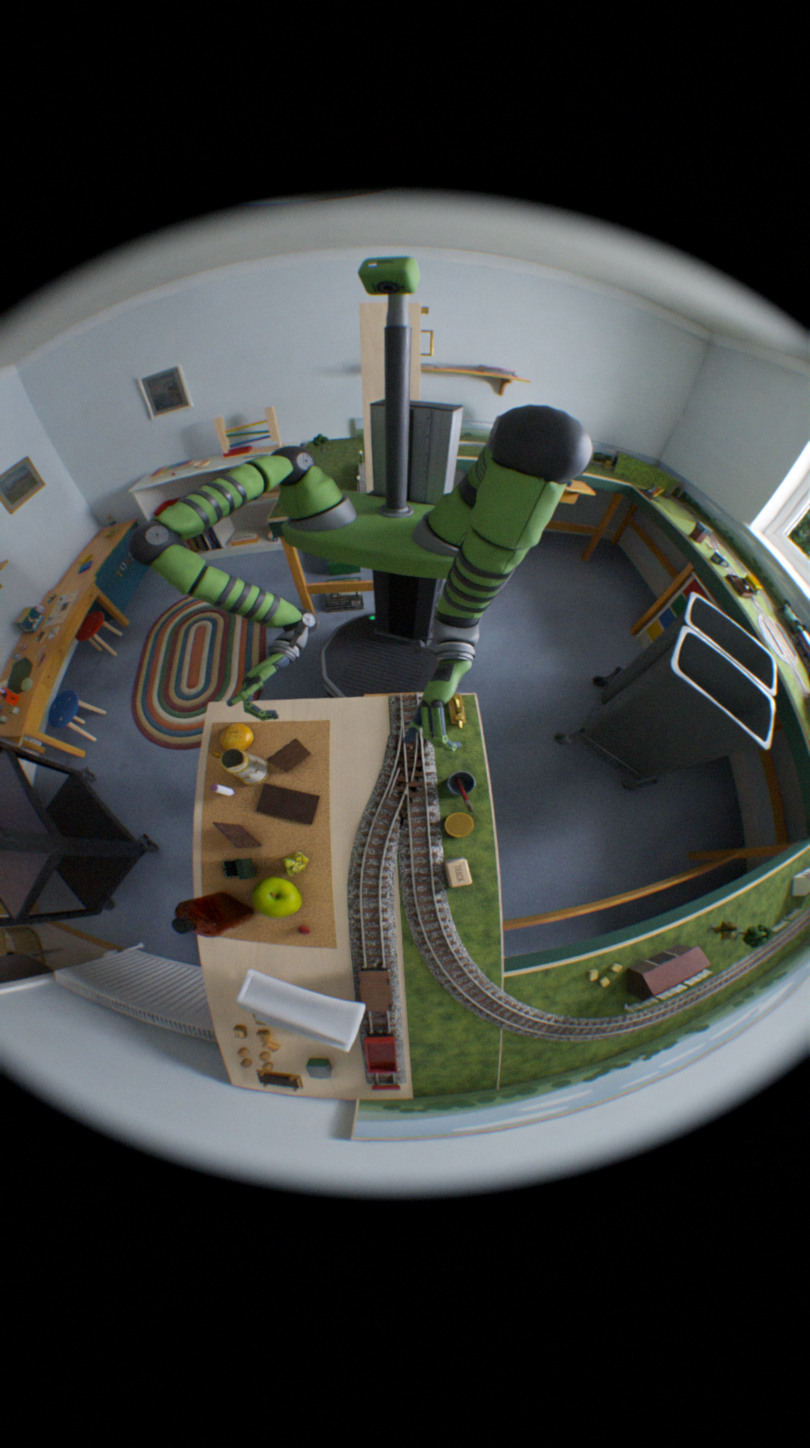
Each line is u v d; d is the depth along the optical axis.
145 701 1.695
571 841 1.358
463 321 0.849
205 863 0.589
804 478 0.629
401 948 0.516
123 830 1.173
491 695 1.727
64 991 0.415
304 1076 0.314
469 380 1.270
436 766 0.705
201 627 1.945
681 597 1.445
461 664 0.557
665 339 0.605
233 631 1.924
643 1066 0.208
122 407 1.067
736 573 1.120
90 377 0.733
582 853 1.326
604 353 0.886
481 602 0.482
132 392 0.988
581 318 0.672
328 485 0.704
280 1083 0.286
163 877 1.238
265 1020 0.370
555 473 0.248
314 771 0.698
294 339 0.936
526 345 0.963
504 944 1.128
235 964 0.477
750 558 1.171
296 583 1.564
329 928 0.536
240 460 1.535
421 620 1.396
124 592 1.995
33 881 0.618
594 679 1.728
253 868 0.573
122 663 1.831
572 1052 0.328
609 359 0.920
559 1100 0.186
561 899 1.221
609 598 2.108
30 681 1.157
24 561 1.278
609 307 0.522
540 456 0.231
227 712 0.762
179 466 1.545
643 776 1.304
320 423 1.564
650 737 1.093
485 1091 0.279
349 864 0.605
